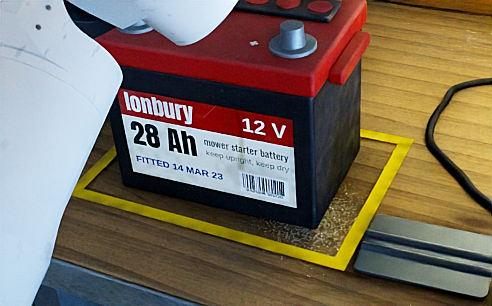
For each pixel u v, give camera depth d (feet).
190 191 2.299
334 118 2.134
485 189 2.285
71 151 1.081
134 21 1.331
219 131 2.110
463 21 3.103
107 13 1.335
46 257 1.053
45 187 1.044
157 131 2.206
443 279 1.989
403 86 2.756
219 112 2.070
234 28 2.084
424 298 1.968
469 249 2.068
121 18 1.336
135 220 2.283
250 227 2.224
